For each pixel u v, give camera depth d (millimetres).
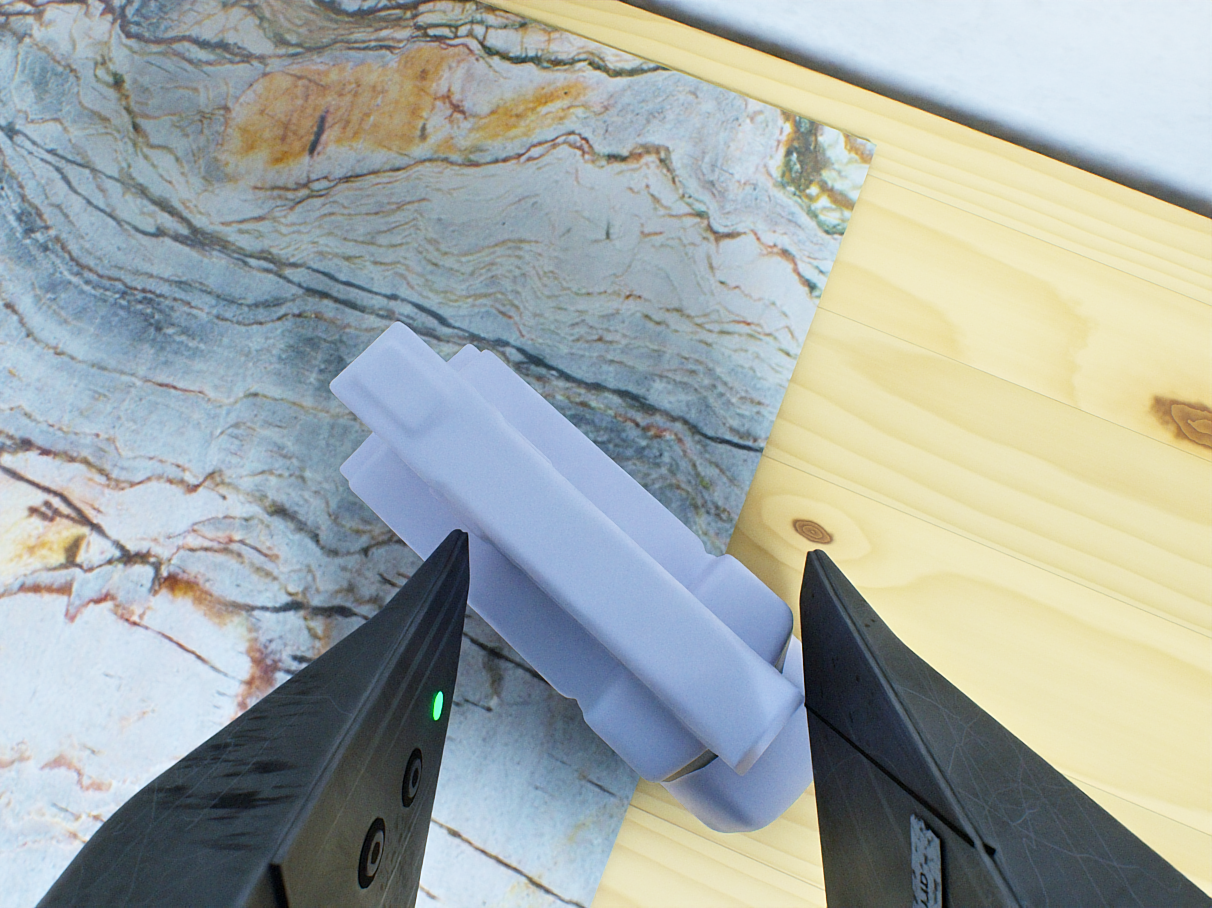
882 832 92
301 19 209
